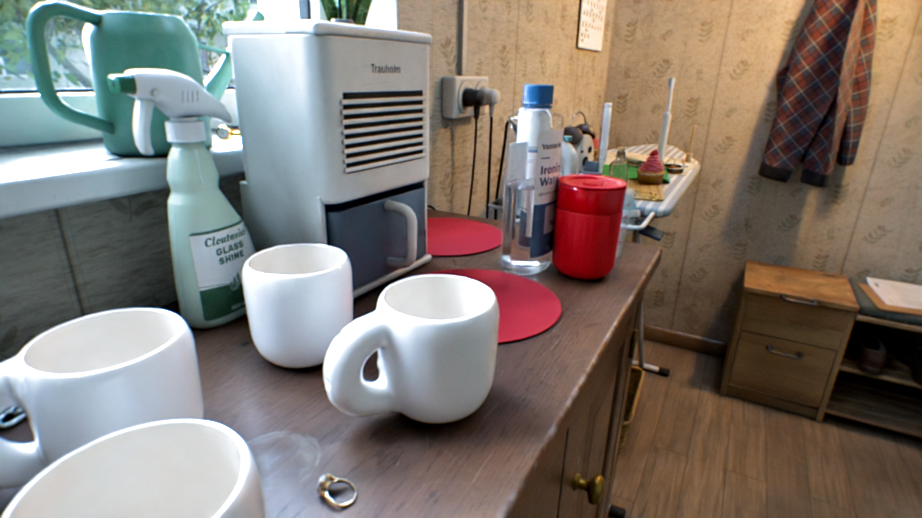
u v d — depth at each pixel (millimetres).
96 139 609
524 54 1337
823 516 1404
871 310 1611
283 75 498
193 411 333
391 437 375
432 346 348
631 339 815
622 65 2042
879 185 1766
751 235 2001
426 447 366
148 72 429
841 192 1823
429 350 349
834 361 1710
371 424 388
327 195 522
